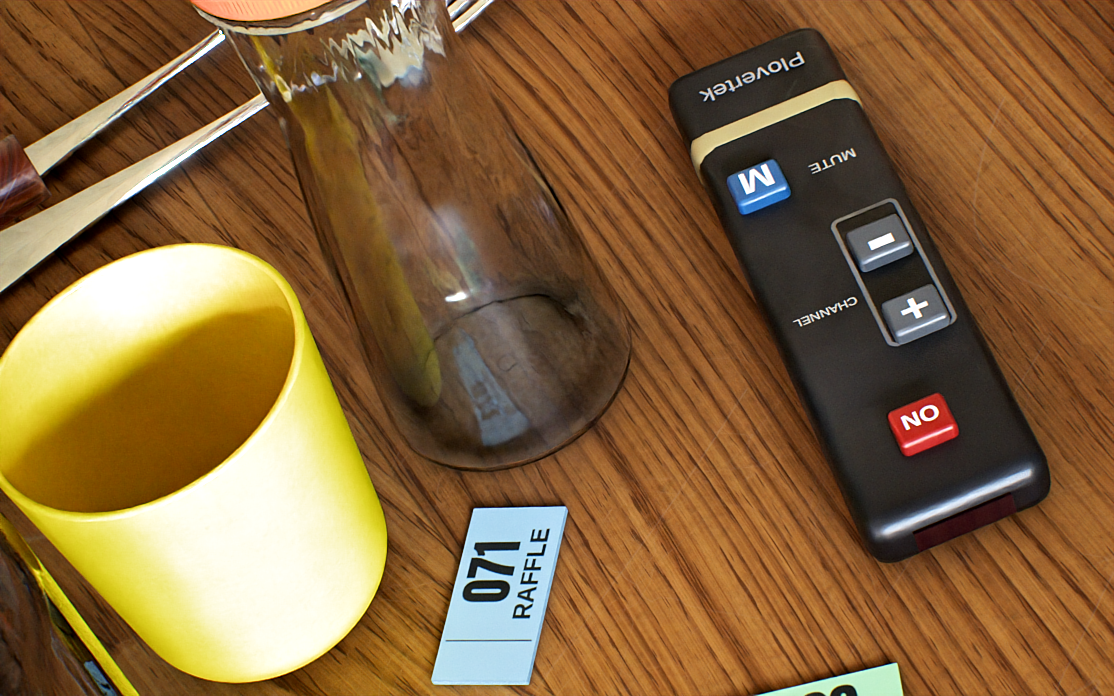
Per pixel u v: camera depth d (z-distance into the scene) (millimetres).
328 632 631
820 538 625
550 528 649
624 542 642
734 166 688
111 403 648
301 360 591
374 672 639
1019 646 589
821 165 679
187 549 589
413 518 666
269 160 770
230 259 621
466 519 661
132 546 586
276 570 606
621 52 755
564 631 630
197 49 800
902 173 692
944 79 710
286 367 643
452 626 639
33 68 833
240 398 660
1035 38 709
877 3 736
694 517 640
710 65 716
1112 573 594
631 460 657
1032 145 685
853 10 737
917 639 598
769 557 626
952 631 597
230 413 663
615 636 624
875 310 642
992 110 697
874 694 590
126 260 629
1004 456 603
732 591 623
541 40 768
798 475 639
